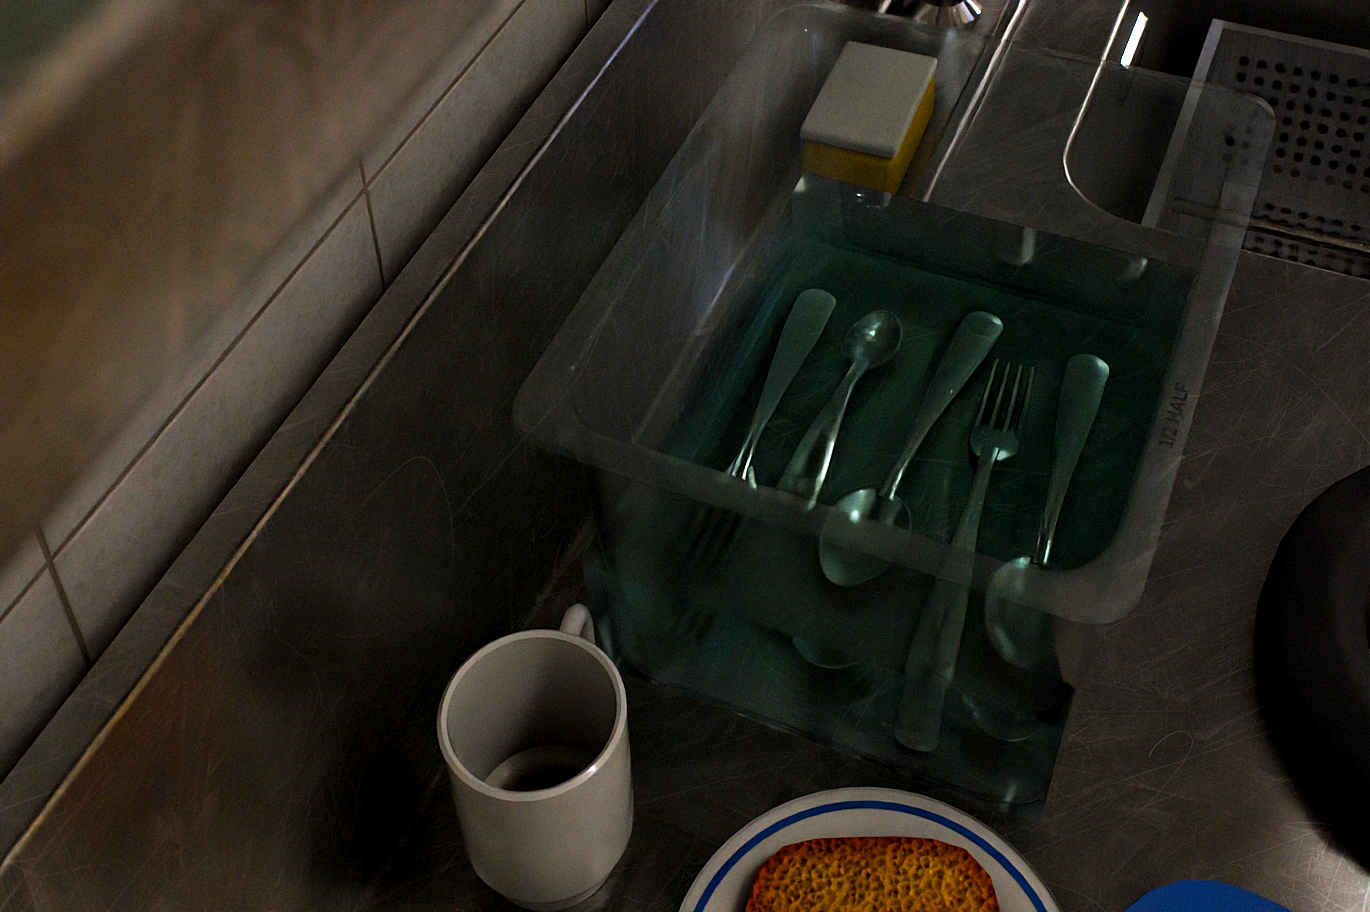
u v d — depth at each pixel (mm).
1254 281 959
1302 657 752
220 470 637
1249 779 737
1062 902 701
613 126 784
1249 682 772
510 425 751
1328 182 1443
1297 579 782
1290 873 706
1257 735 753
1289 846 714
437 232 685
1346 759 717
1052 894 682
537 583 818
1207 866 710
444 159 745
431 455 686
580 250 780
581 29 845
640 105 808
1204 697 768
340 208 675
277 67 151
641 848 728
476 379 709
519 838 664
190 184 143
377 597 670
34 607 556
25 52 128
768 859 700
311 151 159
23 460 132
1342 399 893
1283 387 901
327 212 666
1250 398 896
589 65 762
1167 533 835
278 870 644
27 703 563
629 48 782
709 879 695
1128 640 791
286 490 592
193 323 148
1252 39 1374
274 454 603
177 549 623
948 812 711
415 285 663
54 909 520
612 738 664
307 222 161
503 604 786
